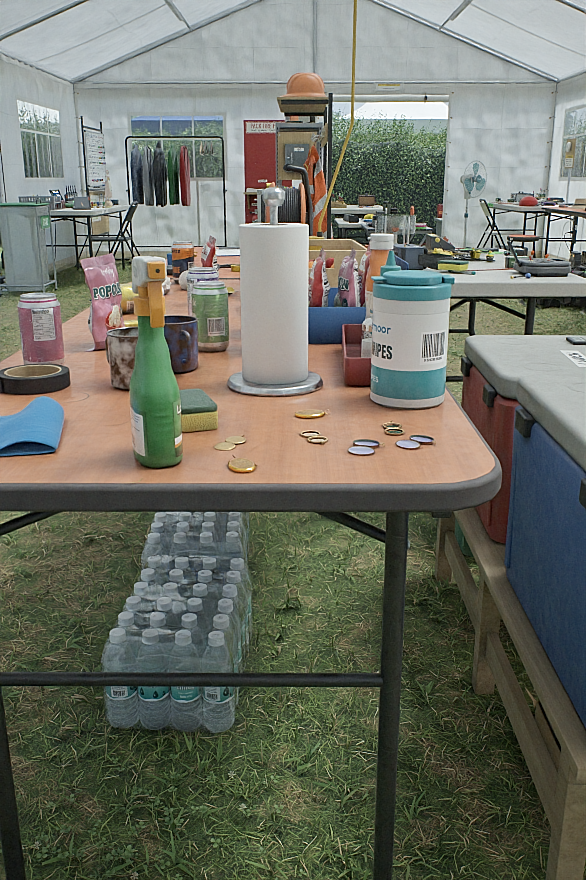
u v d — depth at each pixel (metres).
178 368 1.318
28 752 1.560
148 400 0.865
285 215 2.845
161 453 0.883
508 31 8.922
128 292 1.880
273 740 1.593
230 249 3.552
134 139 10.365
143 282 0.832
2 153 7.760
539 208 8.788
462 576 1.945
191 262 2.423
